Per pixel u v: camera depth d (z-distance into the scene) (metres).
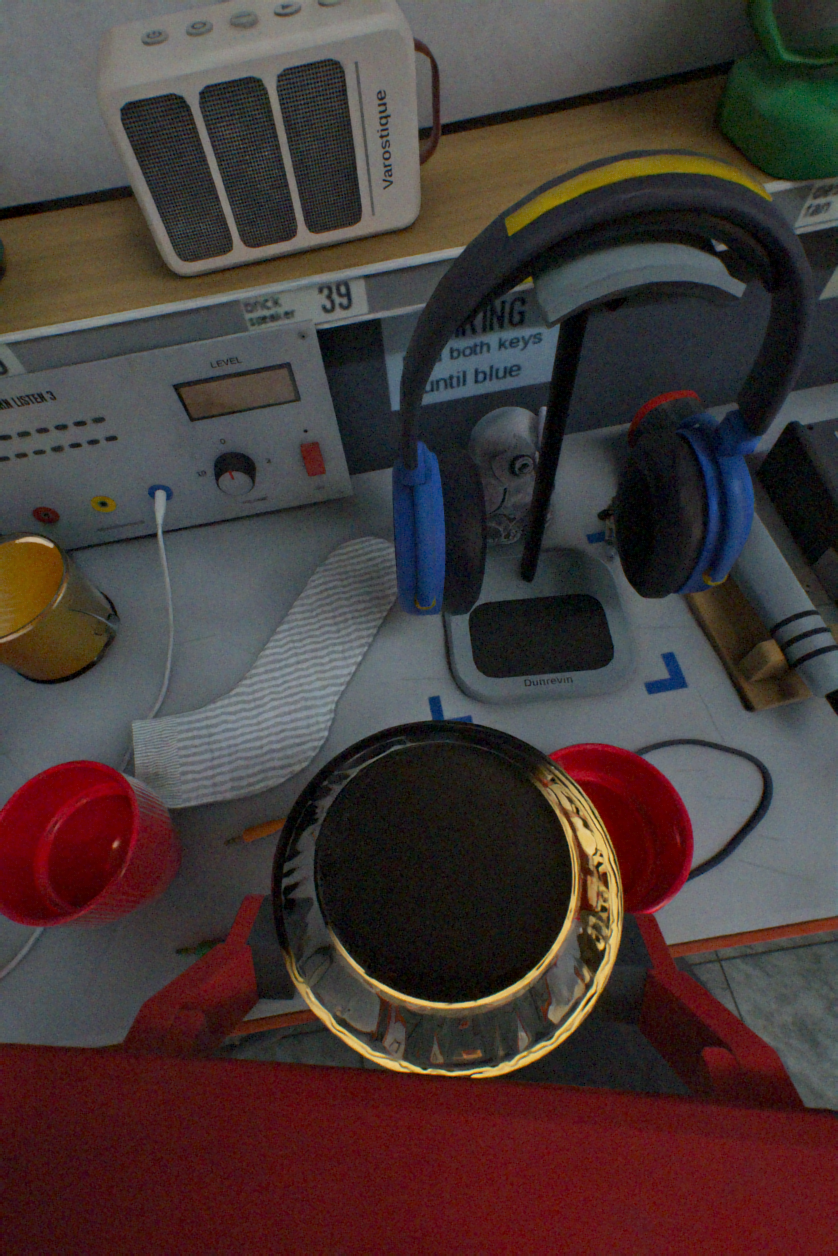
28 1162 0.088
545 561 0.435
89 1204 0.084
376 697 0.409
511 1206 0.082
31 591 0.395
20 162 0.376
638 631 0.414
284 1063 0.102
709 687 0.390
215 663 0.434
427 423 0.470
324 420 0.414
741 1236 0.079
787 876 0.334
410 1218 0.081
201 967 0.128
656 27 0.370
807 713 0.376
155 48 0.274
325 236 0.337
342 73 0.280
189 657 0.438
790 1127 0.091
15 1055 0.103
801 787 0.355
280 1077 0.099
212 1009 0.127
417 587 0.291
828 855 0.337
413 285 0.347
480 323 0.400
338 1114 0.093
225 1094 0.096
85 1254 0.079
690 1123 0.091
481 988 0.143
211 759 0.395
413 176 0.320
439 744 0.149
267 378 0.376
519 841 0.145
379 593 0.444
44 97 0.352
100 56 0.280
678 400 0.424
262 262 0.345
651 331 0.428
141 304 0.337
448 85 0.376
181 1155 0.088
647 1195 0.083
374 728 0.399
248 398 0.387
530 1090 0.096
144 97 0.272
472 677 0.397
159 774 0.393
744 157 0.346
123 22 0.331
